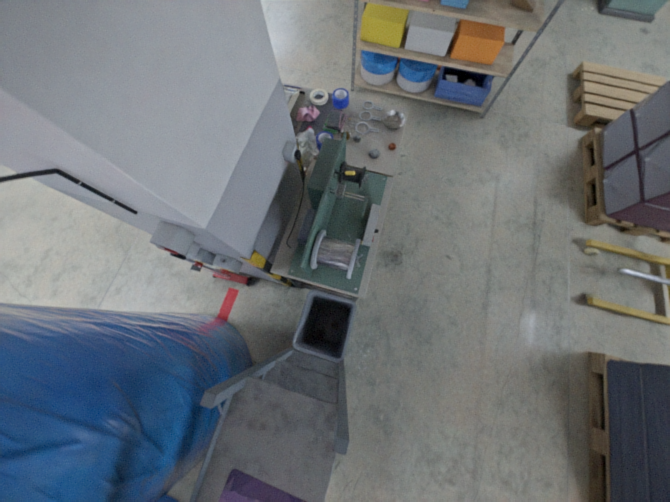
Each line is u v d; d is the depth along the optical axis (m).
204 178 0.728
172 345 1.181
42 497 0.552
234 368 1.636
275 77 0.974
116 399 0.789
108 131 0.445
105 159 0.453
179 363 1.147
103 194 0.683
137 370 0.916
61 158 0.512
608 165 2.262
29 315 0.771
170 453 0.989
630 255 2.094
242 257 1.185
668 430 1.369
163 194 0.600
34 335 0.703
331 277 1.340
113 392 0.789
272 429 0.714
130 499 0.810
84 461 0.653
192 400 1.144
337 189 1.186
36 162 0.600
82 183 0.625
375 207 1.387
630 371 1.629
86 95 0.399
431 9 1.926
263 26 0.811
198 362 1.285
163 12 0.484
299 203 1.493
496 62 2.259
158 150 0.556
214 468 0.685
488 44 2.102
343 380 1.071
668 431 1.368
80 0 0.359
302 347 1.485
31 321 0.744
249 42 0.764
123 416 0.792
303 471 0.682
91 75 0.398
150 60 0.485
